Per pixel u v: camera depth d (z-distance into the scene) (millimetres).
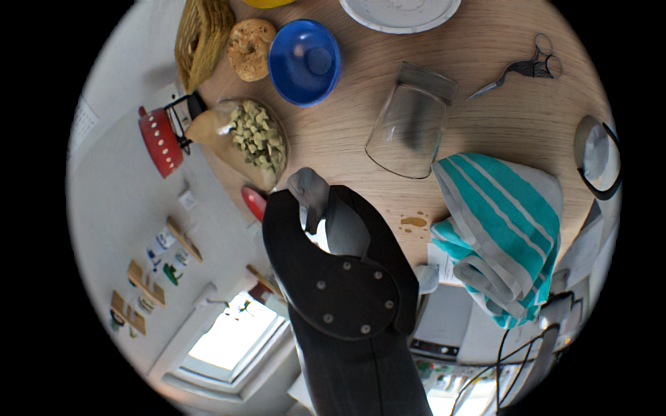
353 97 157
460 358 651
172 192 479
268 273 871
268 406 533
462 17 63
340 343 59
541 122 69
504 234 85
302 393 664
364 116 165
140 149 335
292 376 882
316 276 76
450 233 143
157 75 263
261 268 837
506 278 63
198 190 581
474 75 89
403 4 76
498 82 78
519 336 450
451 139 133
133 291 219
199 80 212
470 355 626
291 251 84
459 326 899
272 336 954
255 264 809
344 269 81
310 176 162
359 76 140
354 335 55
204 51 148
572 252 103
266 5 101
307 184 159
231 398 352
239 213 751
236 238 731
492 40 61
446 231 147
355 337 54
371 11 84
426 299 1265
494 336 638
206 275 576
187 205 516
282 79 151
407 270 85
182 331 369
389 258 90
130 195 303
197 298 503
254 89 213
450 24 73
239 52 154
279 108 214
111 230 193
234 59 157
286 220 102
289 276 73
